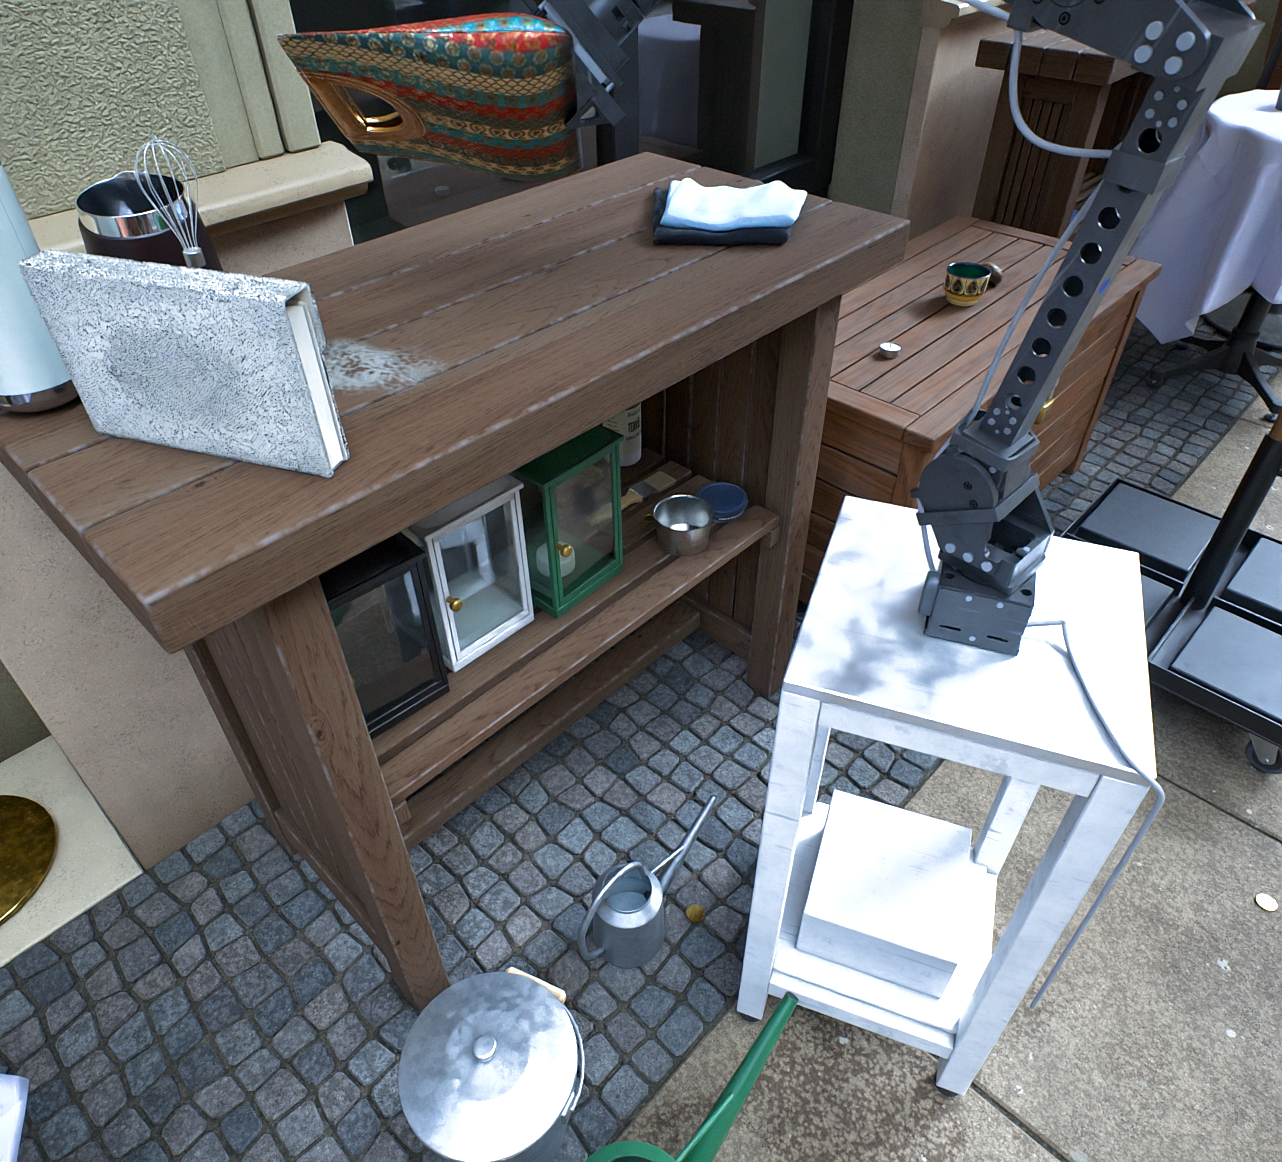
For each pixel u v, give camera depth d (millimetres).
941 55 2186
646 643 1759
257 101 1140
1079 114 2170
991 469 781
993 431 782
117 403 813
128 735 1386
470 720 1182
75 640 1254
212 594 706
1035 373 760
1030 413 756
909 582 947
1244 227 2213
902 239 1258
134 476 795
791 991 1217
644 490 1555
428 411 872
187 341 735
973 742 808
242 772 1590
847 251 1170
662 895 1348
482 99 843
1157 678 1647
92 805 1629
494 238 1230
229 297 694
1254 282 2344
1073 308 682
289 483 781
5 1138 907
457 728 1172
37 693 1249
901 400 1587
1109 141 2816
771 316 1105
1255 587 1792
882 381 1640
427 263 1169
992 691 828
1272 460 1571
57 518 795
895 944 1149
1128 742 781
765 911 1111
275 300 682
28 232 809
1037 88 2212
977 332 1786
